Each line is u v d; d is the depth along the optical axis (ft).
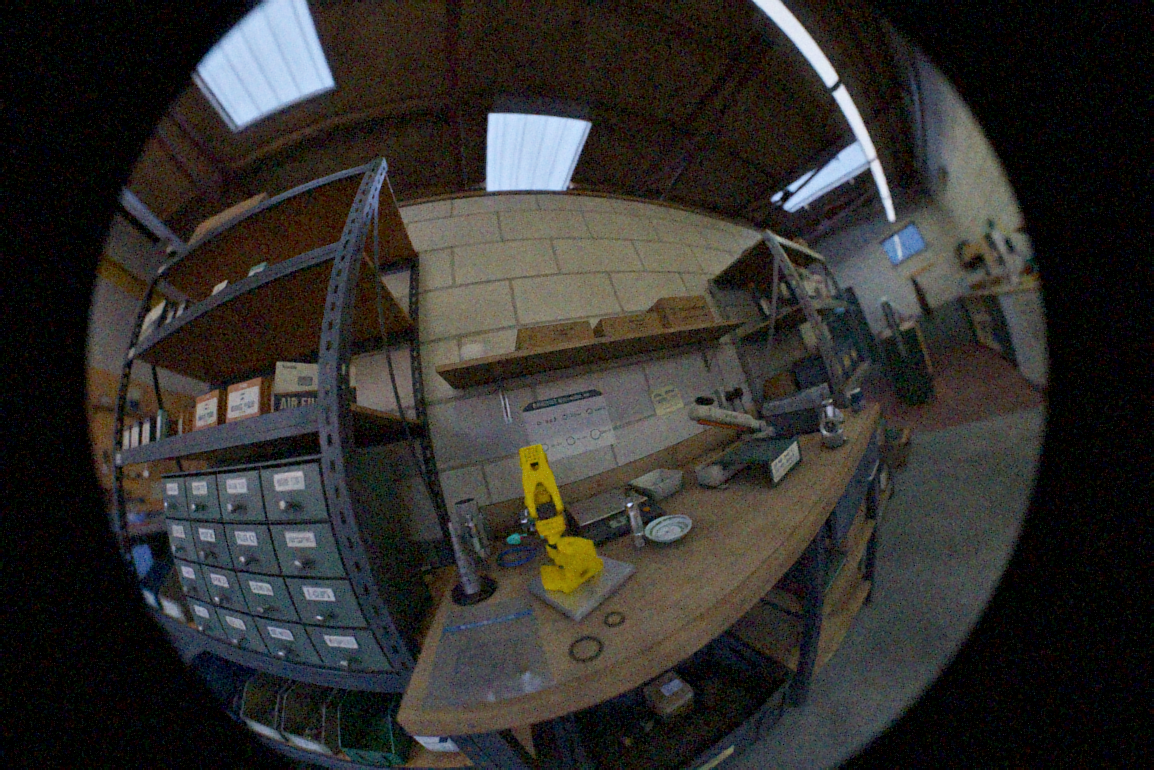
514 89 3.788
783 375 3.012
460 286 2.838
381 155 4.405
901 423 3.718
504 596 1.014
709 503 1.519
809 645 0.703
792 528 0.810
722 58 2.633
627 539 1.423
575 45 2.731
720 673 1.324
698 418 1.949
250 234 1.089
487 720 0.286
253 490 0.596
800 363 2.648
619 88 4.058
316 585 0.574
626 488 1.377
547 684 0.428
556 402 2.690
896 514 1.715
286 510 0.606
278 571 0.511
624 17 1.966
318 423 0.818
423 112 3.675
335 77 1.659
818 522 0.776
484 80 3.327
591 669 0.476
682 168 5.742
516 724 0.297
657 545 1.230
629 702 1.257
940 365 4.092
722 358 3.521
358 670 0.455
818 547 0.932
